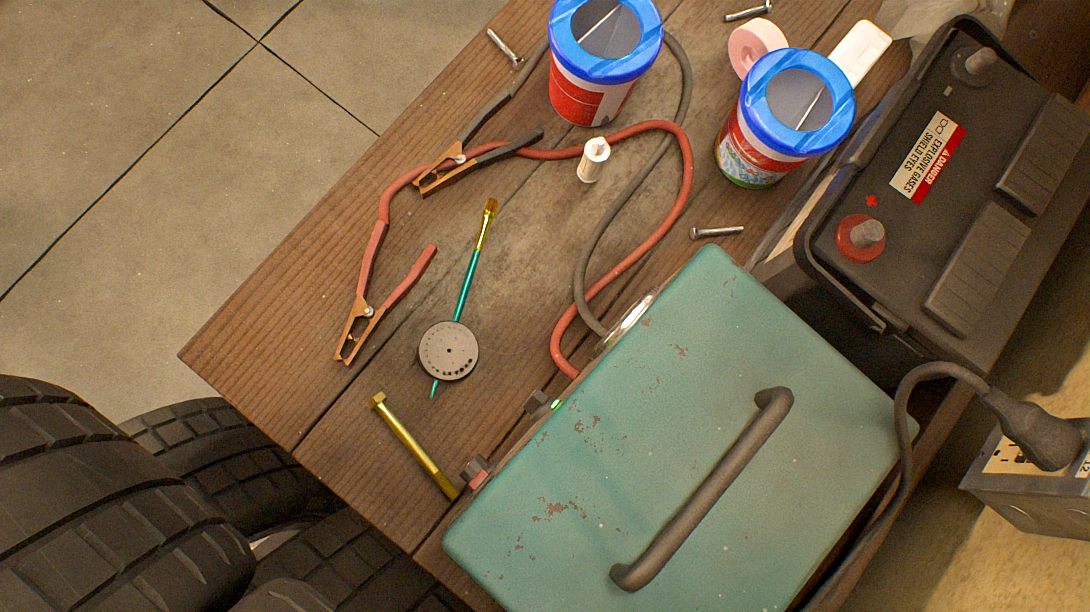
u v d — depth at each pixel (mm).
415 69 1734
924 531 568
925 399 631
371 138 1687
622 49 720
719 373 502
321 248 699
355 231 705
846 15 796
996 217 532
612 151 741
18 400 476
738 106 657
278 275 690
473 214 716
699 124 754
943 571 515
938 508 573
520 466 480
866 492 491
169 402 1526
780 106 721
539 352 690
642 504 479
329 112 1695
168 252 1597
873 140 544
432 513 651
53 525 401
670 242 723
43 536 396
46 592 369
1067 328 585
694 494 438
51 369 1524
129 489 477
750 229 731
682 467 486
